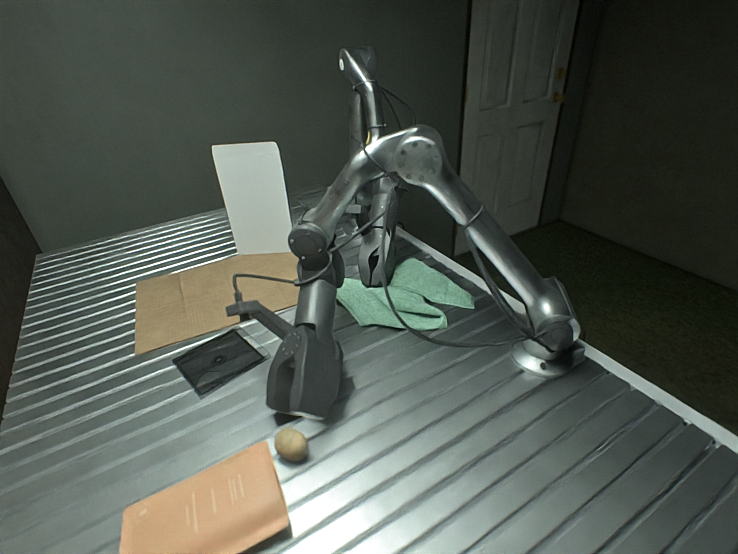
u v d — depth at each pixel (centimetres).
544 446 59.4
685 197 240.6
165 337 84.3
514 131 255.5
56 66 135.9
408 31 191.6
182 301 94.9
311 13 167.5
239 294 60.4
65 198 153.5
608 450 58.2
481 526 50.7
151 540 49.5
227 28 155.2
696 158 229.9
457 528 50.6
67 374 77.3
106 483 58.3
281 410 62.5
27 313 95.1
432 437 61.6
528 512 51.7
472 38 210.7
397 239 115.6
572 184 302.0
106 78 143.8
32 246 148.3
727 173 219.7
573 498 52.9
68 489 57.8
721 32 204.3
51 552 50.9
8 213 136.2
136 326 87.9
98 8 134.7
